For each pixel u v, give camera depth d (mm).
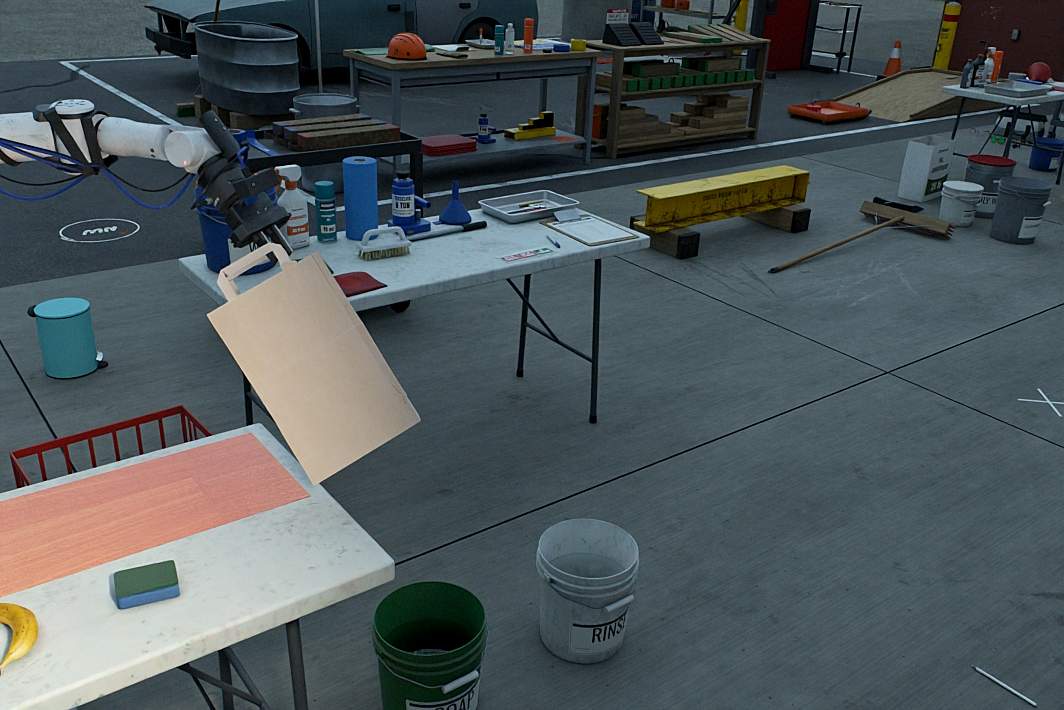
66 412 3621
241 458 1968
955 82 10674
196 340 4258
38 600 1551
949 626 2705
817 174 7562
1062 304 5126
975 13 12872
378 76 6587
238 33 8066
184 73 10743
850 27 18770
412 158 4334
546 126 7584
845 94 10594
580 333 4499
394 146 4232
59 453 3355
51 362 3841
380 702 2363
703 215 5842
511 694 2404
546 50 6998
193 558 1665
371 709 2341
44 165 6885
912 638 2653
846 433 3713
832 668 2534
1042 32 12245
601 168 7460
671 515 3155
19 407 3642
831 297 5067
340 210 6157
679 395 3953
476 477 3319
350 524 1775
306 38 9926
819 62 13773
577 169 7402
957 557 3005
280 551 1693
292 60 7291
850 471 3455
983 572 2940
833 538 3072
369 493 3203
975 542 3083
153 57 11722
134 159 7144
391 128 4265
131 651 1454
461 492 3230
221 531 1739
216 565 1650
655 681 2465
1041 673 2548
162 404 3708
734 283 5205
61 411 3627
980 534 3125
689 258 5560
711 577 2865
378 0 10286
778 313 4829
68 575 1610
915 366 4308
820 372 4211
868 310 4916
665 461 3467
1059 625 2728
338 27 10092
